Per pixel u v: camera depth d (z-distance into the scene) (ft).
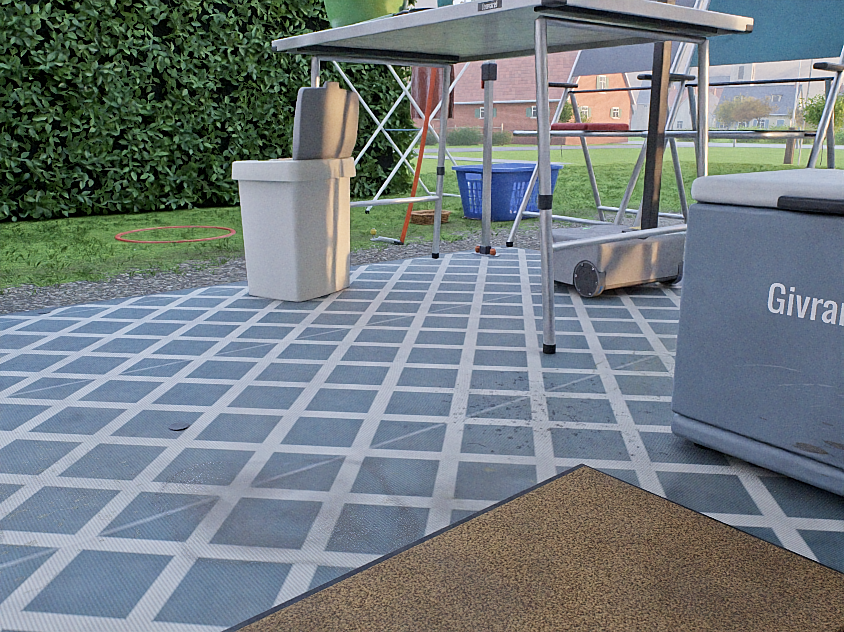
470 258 8.681
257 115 14.407
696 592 2.349
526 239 10.223
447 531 2.711
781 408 3.089
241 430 3.751
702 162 5.923
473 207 12.383
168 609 2.355
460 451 3.501
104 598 2.411
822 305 2.891
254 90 14.248
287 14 14.450
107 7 12.375
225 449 3.529
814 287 2.904
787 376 3.047
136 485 3.175
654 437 3.653
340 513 2.940
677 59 8.245
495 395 4.232
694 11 5.156
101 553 2.667
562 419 3.882
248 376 4.567
